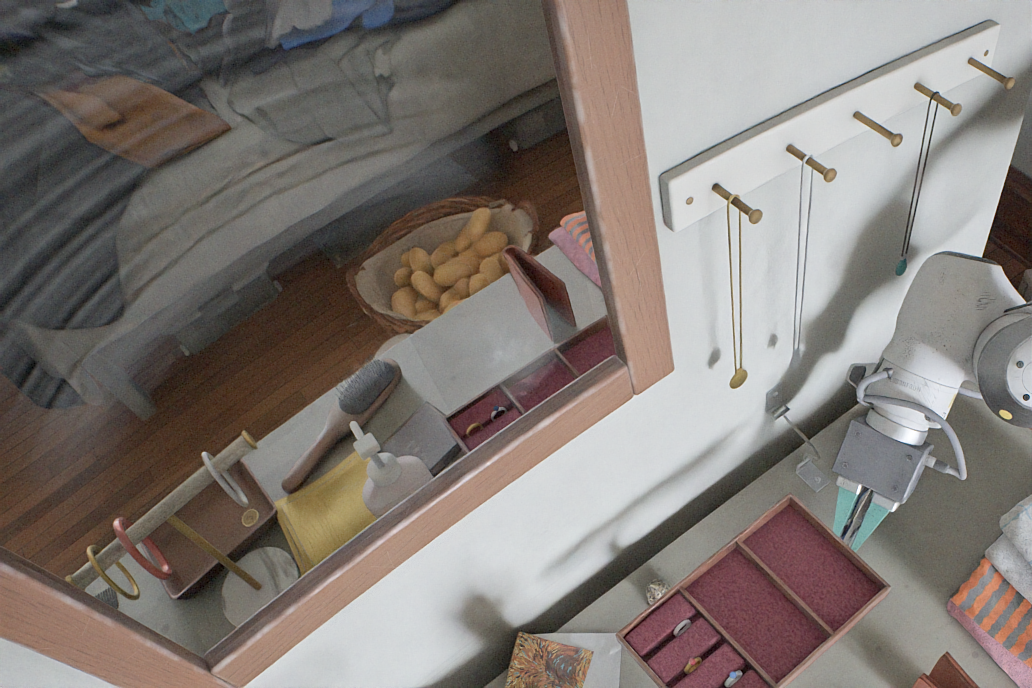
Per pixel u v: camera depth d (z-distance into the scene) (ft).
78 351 1.066
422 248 1.416
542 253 1.642
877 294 2.920
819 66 1.796
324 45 1.006
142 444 1.263
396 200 1.297
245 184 1.078
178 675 1.686
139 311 1.096
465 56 1.172
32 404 1.067
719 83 1.642
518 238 1.564
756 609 2.678
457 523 2.212
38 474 1.148
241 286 1.200
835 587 2.706
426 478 1.917
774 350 2.723
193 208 1.046
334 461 1.653
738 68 1.641
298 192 1.152
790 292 2.513
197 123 0.965
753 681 2.539
